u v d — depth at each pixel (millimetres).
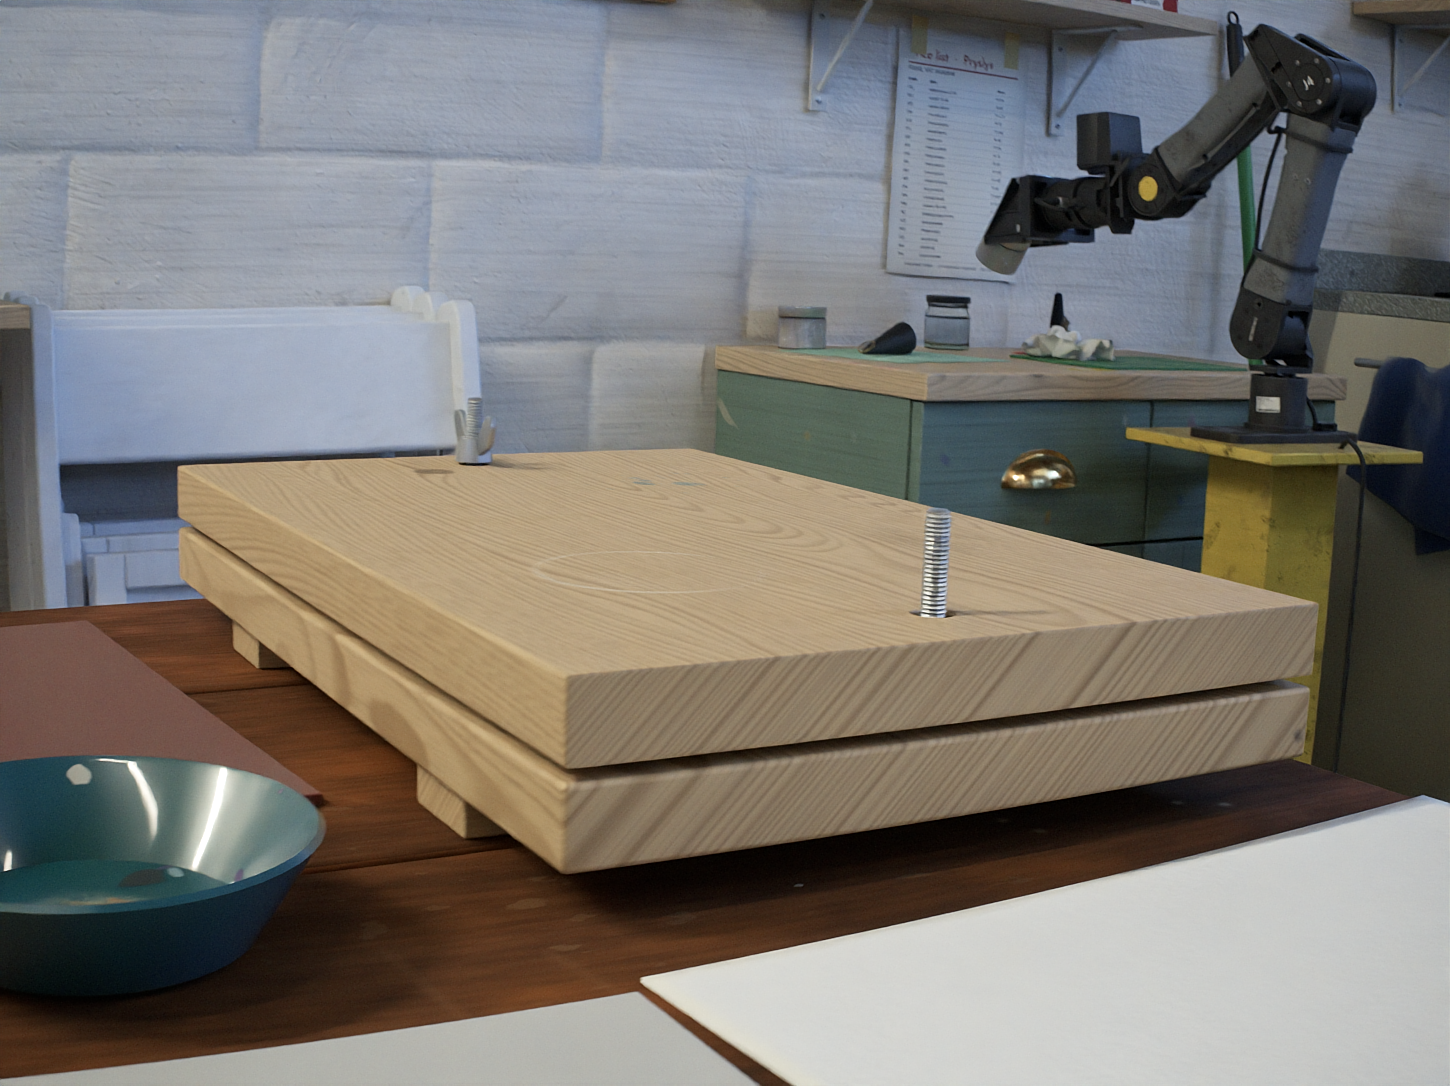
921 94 2251
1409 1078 283
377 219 1920
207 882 350
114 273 1778
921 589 436
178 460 1669
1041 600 427
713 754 367
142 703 488
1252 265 1855
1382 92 2721
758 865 393
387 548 465
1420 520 2421
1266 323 1845
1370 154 2724
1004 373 1862
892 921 362
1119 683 407
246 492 554
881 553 485
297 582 488
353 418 1752
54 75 1708
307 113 1858
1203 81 2507
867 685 372
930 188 2280
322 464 626
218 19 1787
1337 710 2662
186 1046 287
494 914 357
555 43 1989
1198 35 2278
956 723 397
